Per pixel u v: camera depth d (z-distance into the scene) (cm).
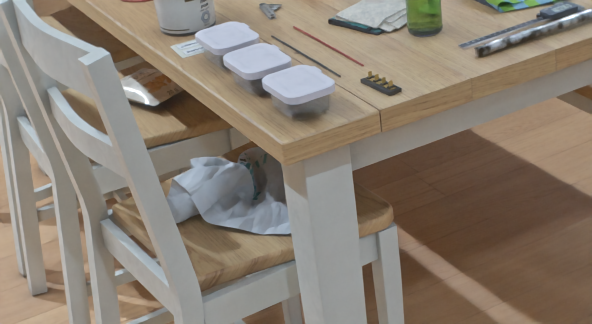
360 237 202.4
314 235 177.5
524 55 178.9
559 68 181.3
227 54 181.1
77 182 213.5
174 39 201.6
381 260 206.1
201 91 184.7
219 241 202.2
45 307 277.3
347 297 184.7
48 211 276.8
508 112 189.9
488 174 306.3
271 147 166.9
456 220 288.8
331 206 177.0
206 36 189.0
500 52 180.9
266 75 175.1
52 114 206.3
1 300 282.2
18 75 222.6
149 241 205.5
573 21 185.0
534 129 324.6
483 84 175.6
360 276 184.4
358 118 167.5
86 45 172.8
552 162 307.6
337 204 177.4
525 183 300.0
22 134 263.1
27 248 276.6
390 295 209.7
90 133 186.9
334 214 177.8
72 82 178.5
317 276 180.8
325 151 166.9
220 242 201.9
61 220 237.2
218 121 243.9
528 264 268.7
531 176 302.7
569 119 327.2
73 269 242.3
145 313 270.4
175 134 242.0
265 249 198.3
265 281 196.1
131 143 174.6
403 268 273.6
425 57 182.5
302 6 207.8
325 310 183.6
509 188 298.9
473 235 282.0
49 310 276.0
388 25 193.3
